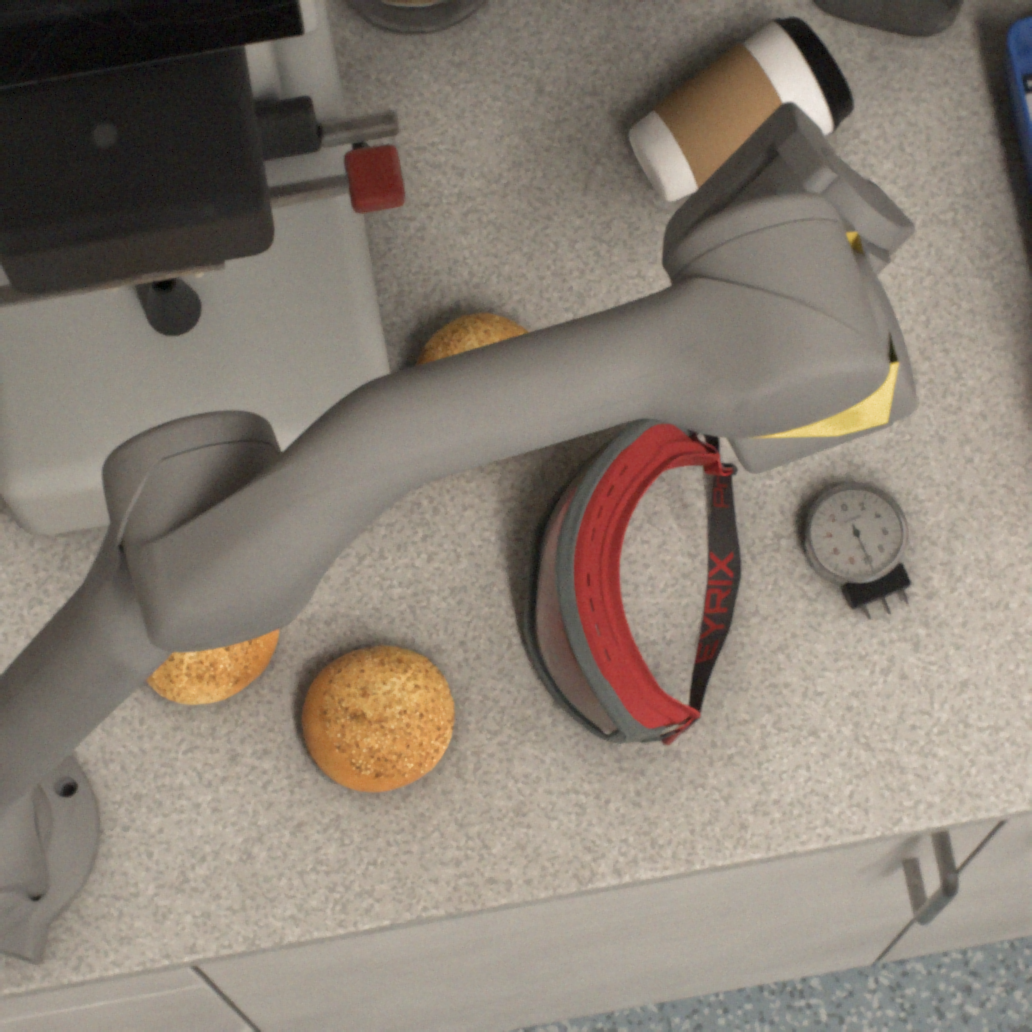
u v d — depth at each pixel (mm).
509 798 1515
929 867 1788
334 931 1500
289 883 1506
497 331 1544
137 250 1301
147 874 1509
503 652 1534
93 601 1173
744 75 1547
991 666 1528
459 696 1529
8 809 1367
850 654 1531
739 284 1051
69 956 1499
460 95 1612
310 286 1486
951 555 1543
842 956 2204
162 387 1474
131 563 1109
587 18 1622
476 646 1535
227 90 1293
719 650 1513
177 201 1280
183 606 1086
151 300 1457
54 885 1489
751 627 1535
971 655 1530
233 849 1511
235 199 1281
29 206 1280
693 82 1561
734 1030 2383
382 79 1615
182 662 1501
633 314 1061
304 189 1360
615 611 1468
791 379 1040
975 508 1549
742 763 1518
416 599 1542
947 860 1602
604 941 1856
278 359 1476
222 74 1294
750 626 1535
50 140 1288
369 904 1503
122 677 1200
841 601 1538
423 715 1493
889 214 1277
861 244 1140
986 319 1575
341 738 1492
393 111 1489
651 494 1554
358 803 1516
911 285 1580
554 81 1613
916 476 1554
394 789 1517
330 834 1512
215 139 1287
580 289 1583
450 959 1805
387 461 1054
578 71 1614
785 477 1555
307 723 1506
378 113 1488
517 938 1765
